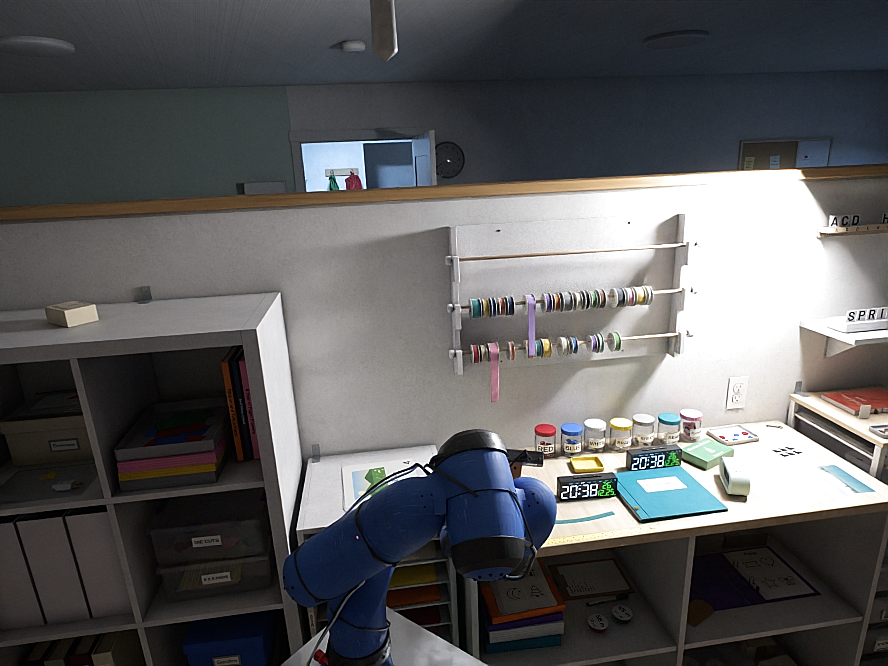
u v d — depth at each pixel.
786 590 1.757
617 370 1.829
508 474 0.835
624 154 4.795
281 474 1.375
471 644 1.490
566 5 2.396
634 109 4.698
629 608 1.696
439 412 1.781
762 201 1.732
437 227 1.613
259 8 2.241
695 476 1.648
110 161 4.254
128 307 1.479
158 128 4.237
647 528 1.427
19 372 1.564
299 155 4.421
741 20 2.812
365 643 1.029
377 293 1.643
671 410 1.902
